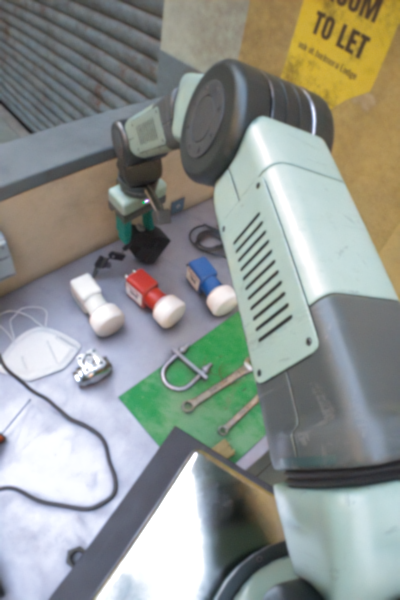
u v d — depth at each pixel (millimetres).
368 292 209
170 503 329
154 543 307
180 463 580
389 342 195
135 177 620
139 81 1349
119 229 748
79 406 650
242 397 694
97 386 675
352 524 147
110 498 563
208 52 940
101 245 870
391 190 756
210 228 939
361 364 178
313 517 165
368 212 823
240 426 661
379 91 672
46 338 710
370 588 139
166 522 319
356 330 188
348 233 231
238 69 260
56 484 570
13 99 2458
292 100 274
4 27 2038
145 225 801
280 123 264
